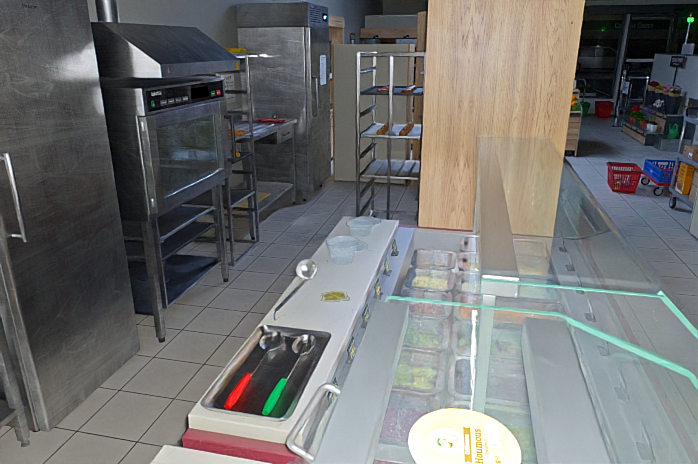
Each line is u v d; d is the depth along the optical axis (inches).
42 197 84.16
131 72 98.97
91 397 100.91
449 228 93.68
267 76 211.26
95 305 98.32
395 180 252.27
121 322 106.30
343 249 77.01
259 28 205.78
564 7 78.59
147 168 104.89
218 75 141.55
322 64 221.55
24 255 81.55
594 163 297.83
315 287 64.98
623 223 198.24
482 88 84.85
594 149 337.35
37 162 82.67
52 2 83.26
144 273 138.21
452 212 92.61
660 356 29.57
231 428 42.08
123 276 105.83
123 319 106.86
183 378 106.58
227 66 123.58
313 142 217.27
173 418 95.19
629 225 196.05
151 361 112.32
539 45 80.99
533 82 82.86
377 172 170.25
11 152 77.86
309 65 206.04
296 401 43.66
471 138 87.78
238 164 222.20
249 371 47.26
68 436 90.89
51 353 88.51
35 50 80.74
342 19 316.42
